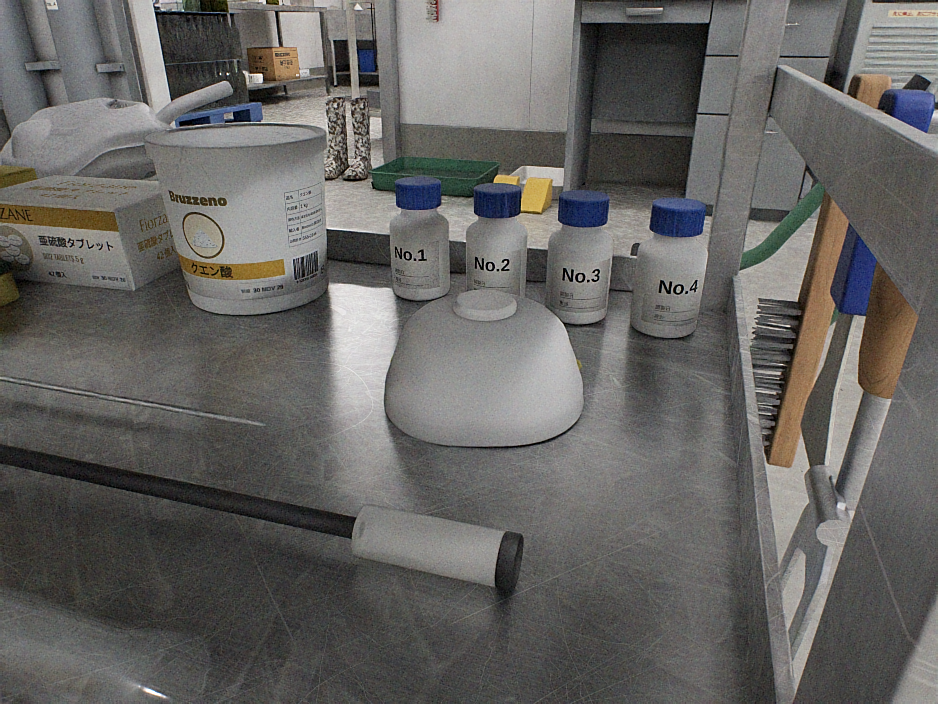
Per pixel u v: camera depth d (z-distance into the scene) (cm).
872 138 19.4
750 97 46.9
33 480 33.6
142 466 34.7
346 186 322.6
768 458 50.6
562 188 296.1
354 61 427.2
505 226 51.2
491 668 23.9
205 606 26.4
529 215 274.1
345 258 65.1
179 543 29.6
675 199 47.9
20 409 39.8
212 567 28.3
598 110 312.0
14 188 61.1
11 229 57.8
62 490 32.9
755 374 49.5
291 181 49.6
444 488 33.1
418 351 36.6
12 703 22.6
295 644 24.8
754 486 28.4
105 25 381.5
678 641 24.9
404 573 28.0
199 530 30.3
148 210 58.3
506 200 50.0
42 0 387.1
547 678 23.5
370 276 61.1
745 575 27.4
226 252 49.9
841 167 22.8
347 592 27.0
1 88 387.5
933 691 6.0
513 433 36.0
